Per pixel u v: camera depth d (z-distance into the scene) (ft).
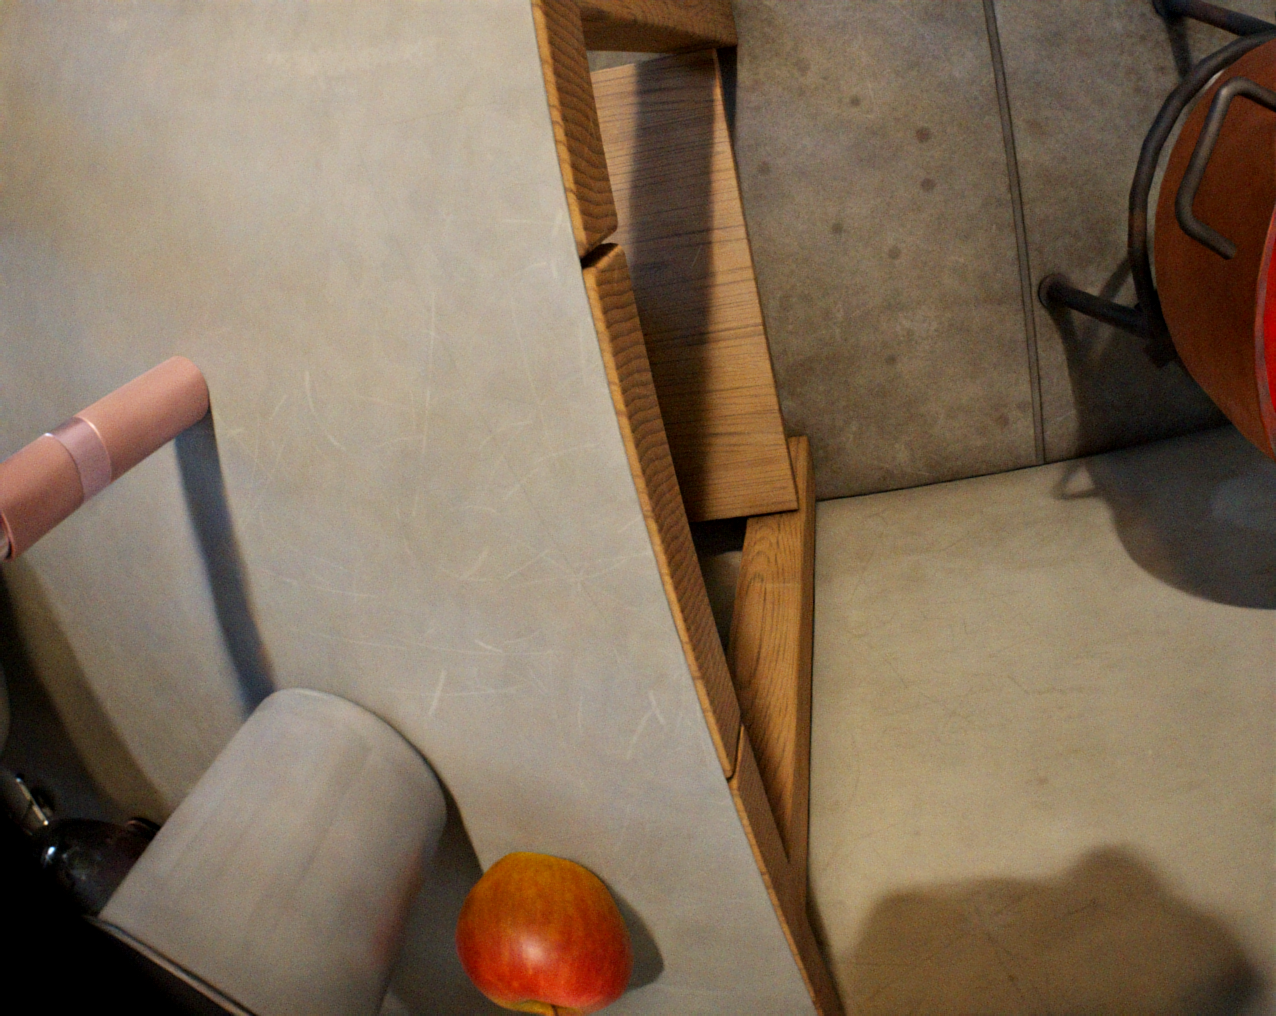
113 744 0.841
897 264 3.317
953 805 1.868
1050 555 2.880
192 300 0.644
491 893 0.704
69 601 0.762
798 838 1.597
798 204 3.263
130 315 0.650
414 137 0.606
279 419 0.672
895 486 3.561
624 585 0.702
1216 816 1.596
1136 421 3.474
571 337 0.645
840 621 2.744
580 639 0.720
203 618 0.744
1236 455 3.227
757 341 2.715
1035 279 3.322
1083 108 3.144
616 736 0.752
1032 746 2.014
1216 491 3.011
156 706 0.799
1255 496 2.904
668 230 2.628
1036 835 1.709
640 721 0.745
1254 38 2.190
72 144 0.604
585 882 0.766
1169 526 2.872
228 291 0.641
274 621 0.736
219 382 0.664
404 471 0.680
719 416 2.784
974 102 3.149
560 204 0.618
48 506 0.428
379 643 0.734
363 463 0.680
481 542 0.696
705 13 2.283
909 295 3.348
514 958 0.635
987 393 3.448
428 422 0.667
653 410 0.753
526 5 0.580
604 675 0.730
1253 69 1.859
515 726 0.754
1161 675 2.150
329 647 0.740
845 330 3.388
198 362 0.660
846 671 2.483
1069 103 3.140
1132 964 1.263
